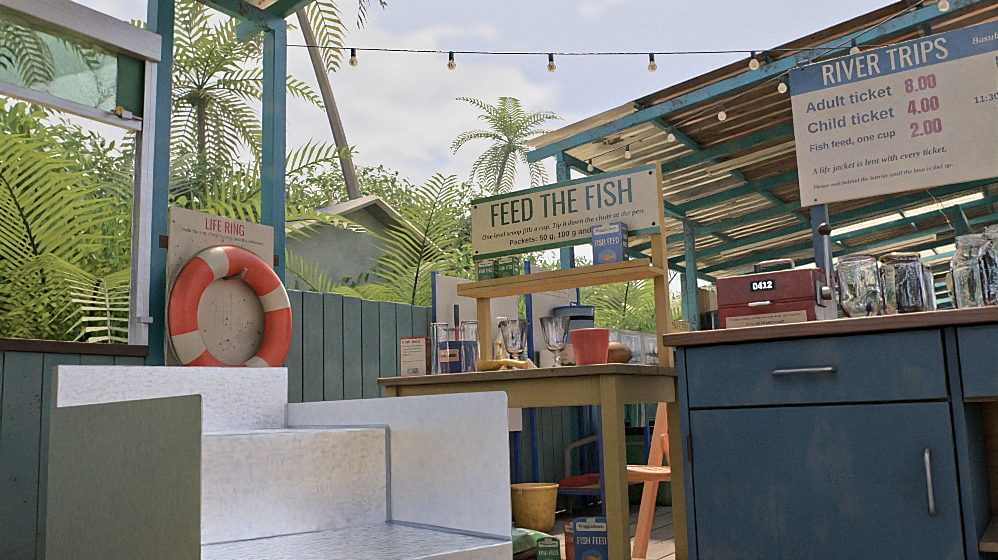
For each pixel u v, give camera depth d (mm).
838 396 1783
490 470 974
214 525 980
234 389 1341
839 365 1789
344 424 1242
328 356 3925
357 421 1213
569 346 2419
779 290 2053
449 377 2366
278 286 3510
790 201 8717
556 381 2203
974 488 1684
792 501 1813
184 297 3127
